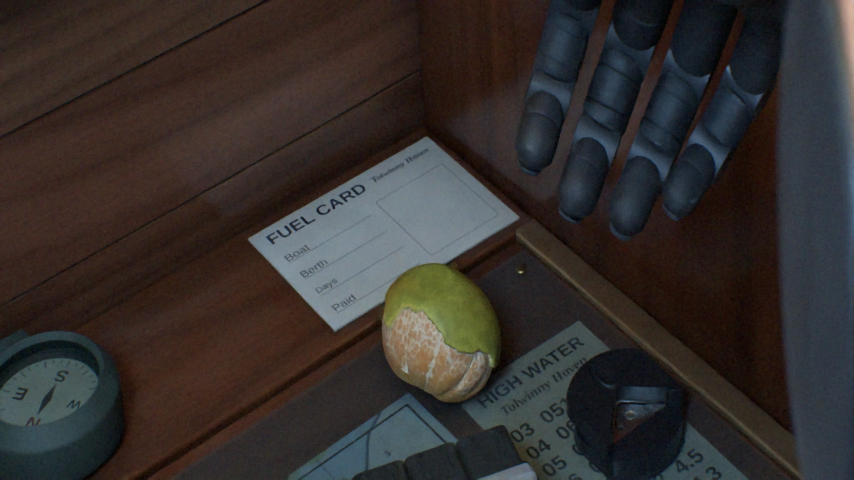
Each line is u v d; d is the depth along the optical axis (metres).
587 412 1.109
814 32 0.232
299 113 1.306
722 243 1.129
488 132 1.309
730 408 1.146
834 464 0.229
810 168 0.233
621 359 1.138
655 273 1.194
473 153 1.333
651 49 0.904
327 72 1.309
